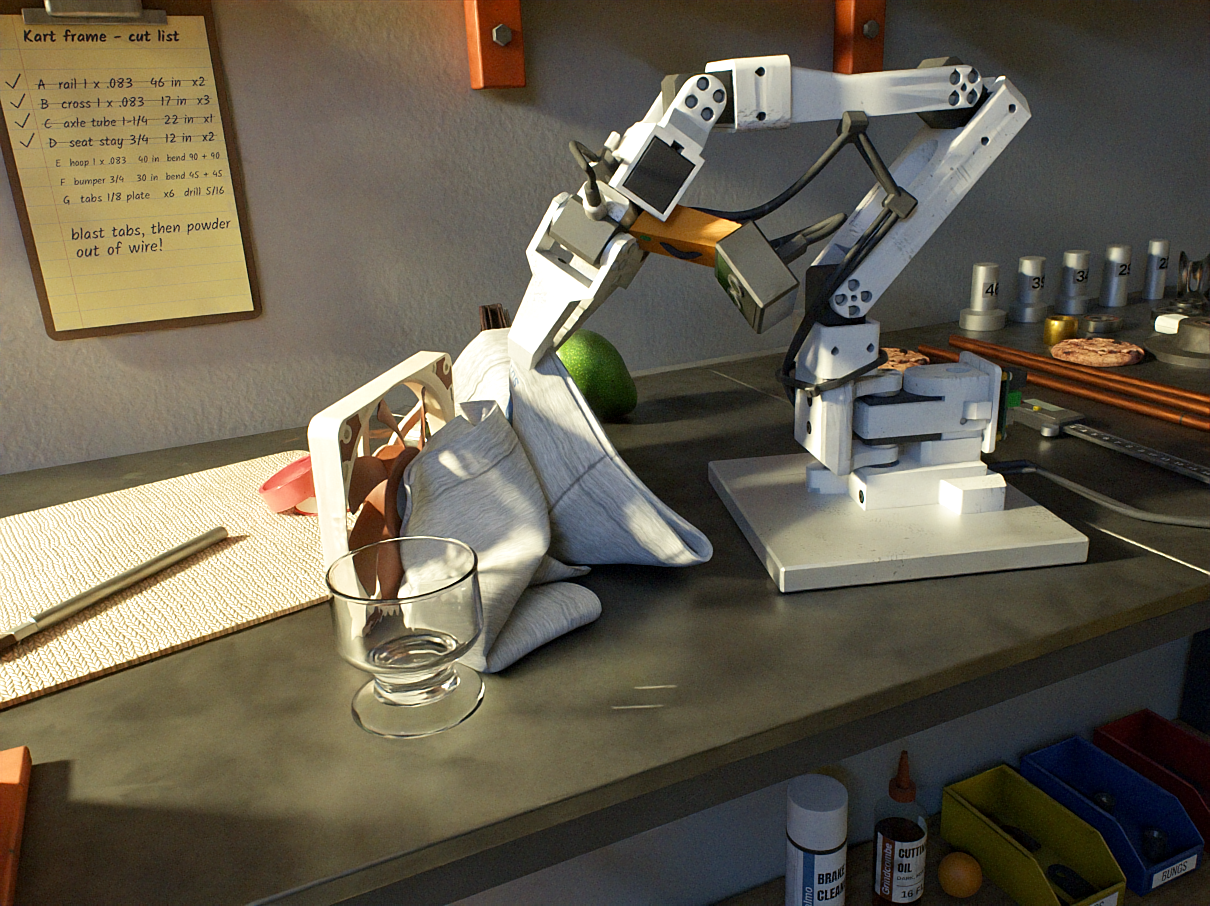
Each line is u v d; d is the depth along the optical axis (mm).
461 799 379
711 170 964
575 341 771
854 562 523
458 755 404
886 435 577
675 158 488
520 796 379
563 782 386
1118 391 836
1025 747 1440
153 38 731
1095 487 645
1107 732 1416
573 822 428
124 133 740
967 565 532
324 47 788
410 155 839
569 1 860
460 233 876
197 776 399
